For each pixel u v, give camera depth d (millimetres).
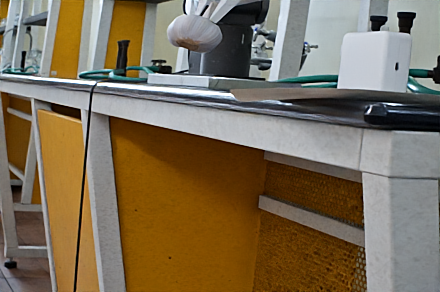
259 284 1627
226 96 845
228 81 1119
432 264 626
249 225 1644
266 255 1607
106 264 1555
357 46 959
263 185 1644
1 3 6380
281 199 1583
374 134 623
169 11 3293
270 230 1660
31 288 2769
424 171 613
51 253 2096
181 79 1152
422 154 611
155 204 1580
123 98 1269
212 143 1601
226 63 1169
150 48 3116
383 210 617
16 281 2849
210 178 1608
